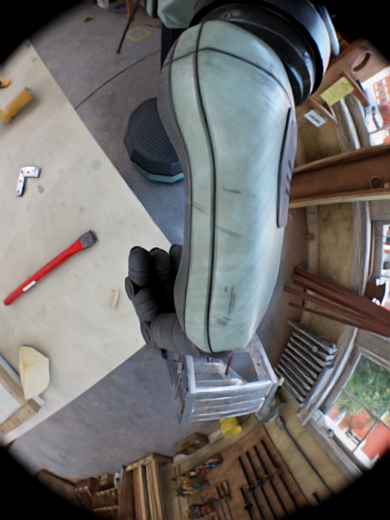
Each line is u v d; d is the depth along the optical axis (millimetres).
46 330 239
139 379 1184
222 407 489
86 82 803
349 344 877
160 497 826
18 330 220
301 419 961
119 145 964
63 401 257
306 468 590
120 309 273
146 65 895
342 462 431
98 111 881
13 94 149
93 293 259
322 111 440
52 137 204
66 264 241
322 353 958
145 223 268
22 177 194
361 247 846
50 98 185
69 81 757
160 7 93
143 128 759
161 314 92
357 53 144
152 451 1334
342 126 715
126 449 1251
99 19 648
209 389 469
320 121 491
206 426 1435
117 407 1166
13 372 213
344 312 872
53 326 243
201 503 728
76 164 226
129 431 1227
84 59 743
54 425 1011
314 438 755
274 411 1136
